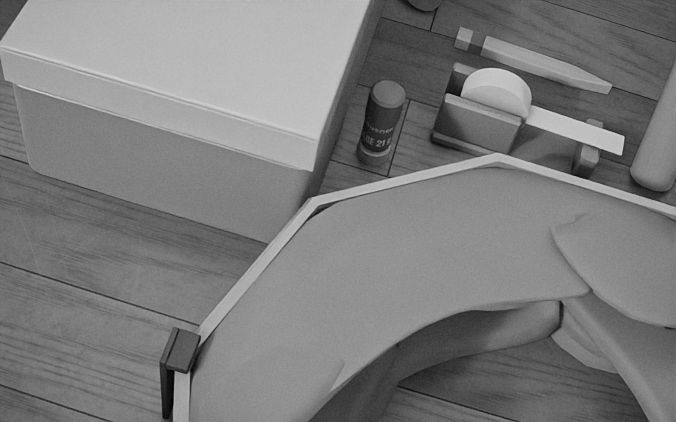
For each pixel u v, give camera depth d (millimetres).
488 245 613
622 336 642
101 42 598
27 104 629
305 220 613
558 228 620
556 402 652
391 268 587
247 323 561
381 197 632
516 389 653
